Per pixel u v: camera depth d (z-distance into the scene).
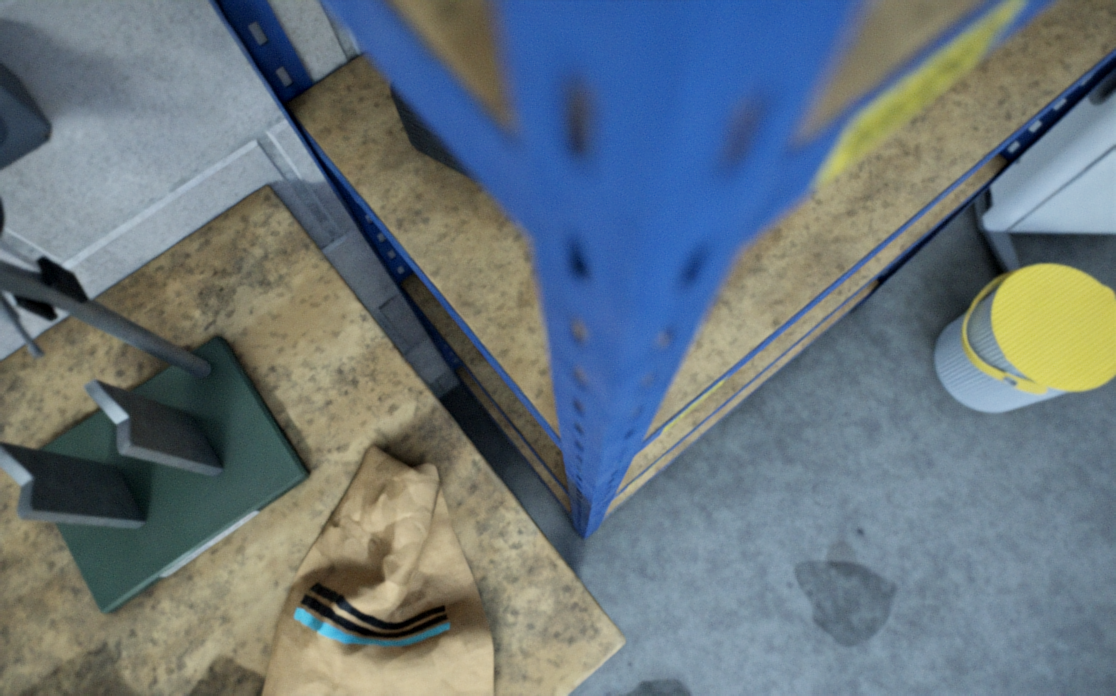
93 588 0.553
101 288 0.643
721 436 1.510
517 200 0.180
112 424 0.590
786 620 1.404
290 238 0.656
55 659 0.553
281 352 0.624
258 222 0.661
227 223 0.661
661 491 1.478
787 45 0.090
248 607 0.563
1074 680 1.369
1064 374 1.283
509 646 0.553
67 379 0.619
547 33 0.096
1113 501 1.465
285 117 0.617
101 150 0.535
